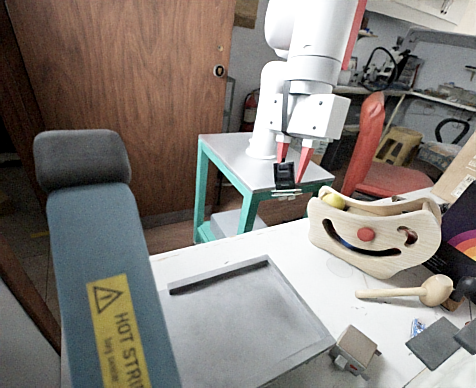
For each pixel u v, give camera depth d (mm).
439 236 387
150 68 1047
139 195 1405
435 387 230
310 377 330
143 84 1073
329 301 433
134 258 185
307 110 339
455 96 3245
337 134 339
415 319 411
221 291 338
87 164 193
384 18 3055
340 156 2563
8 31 833
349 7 293
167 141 1282
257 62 2696
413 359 366
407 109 3783
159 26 972
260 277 366
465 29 3814
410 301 454
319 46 305
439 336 303
